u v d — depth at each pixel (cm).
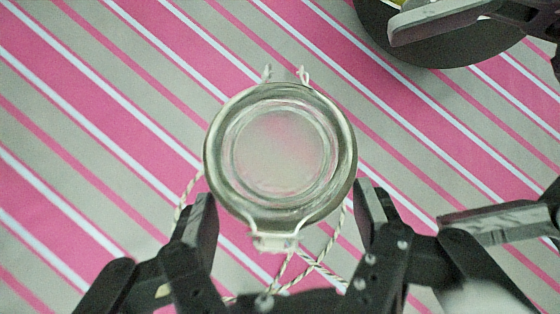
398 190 42.0
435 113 44.4
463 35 32.7
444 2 15.4
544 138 45.5
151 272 13.7
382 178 42.1
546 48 48.1
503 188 43.6
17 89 39.2
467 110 45.0
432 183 42.6
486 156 44.1
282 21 44.5
